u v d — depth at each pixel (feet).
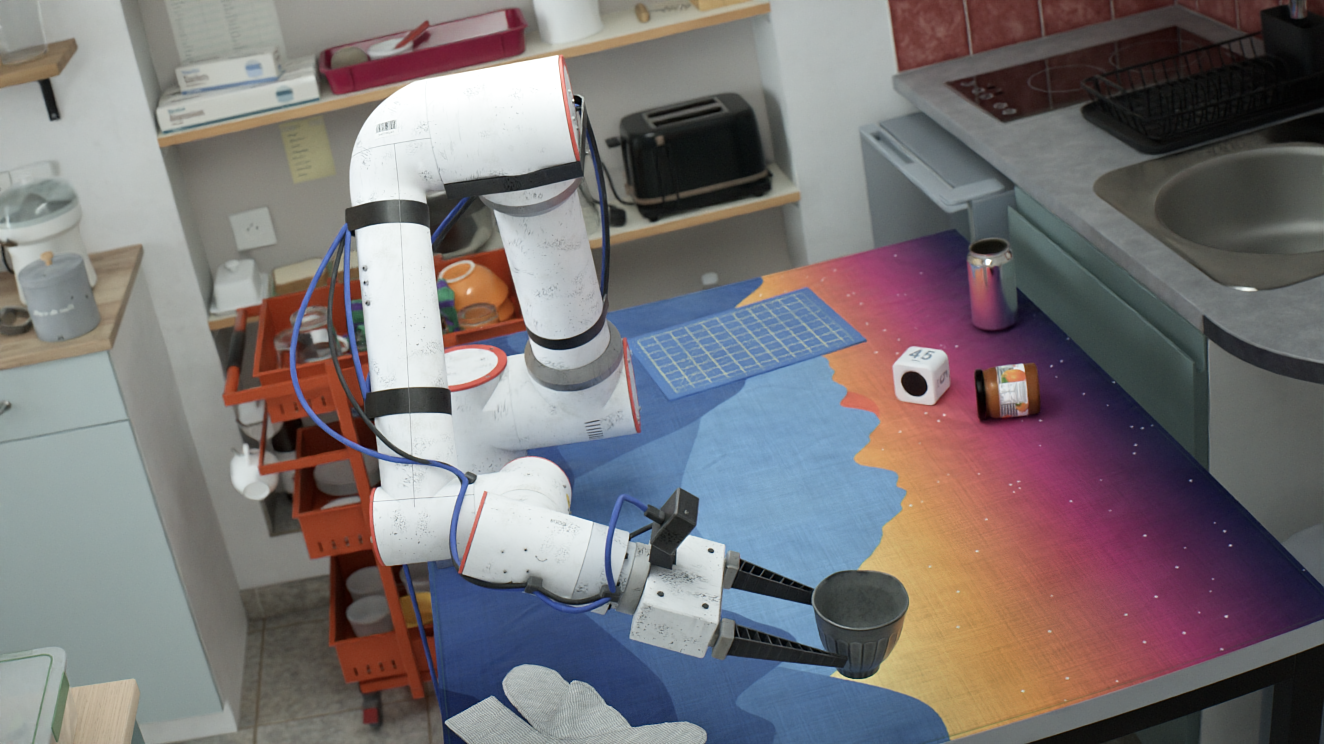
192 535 9.431
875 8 9.500
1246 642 4.183
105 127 9.725
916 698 4.464
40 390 8.534
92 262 9.725
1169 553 4.741
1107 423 5.634
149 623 8.878
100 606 8.855
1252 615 4.290
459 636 5.464
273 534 10.372
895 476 5.737
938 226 8.192
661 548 4.220
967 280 7.178
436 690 6.317
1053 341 6.378
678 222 9.788
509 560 4.300
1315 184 6.868
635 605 4.260
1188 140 7.268
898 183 8.827
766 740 4.481
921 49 9.531
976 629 4.700
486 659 5.286
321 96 9.777
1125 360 6.452
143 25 10.174
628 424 5.769
